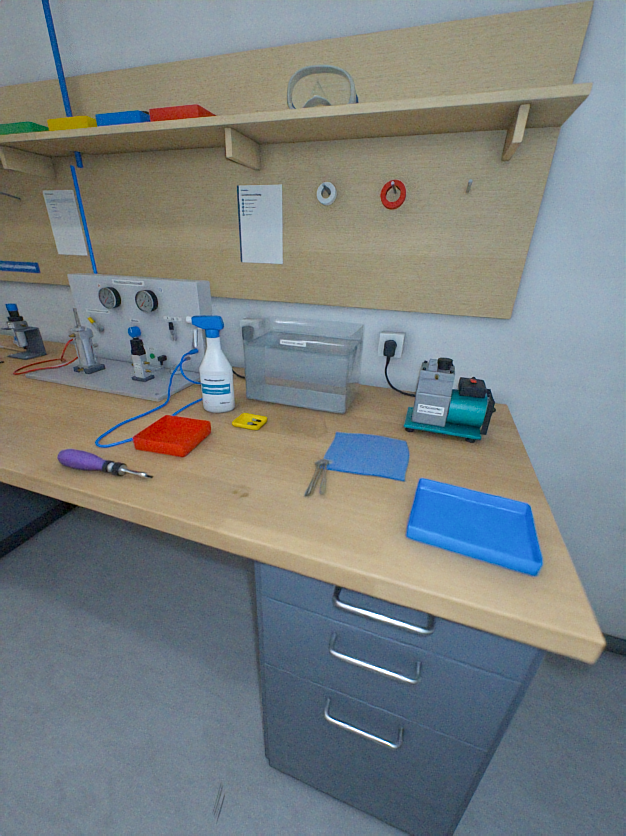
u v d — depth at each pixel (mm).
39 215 1331
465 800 709
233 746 1015
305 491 639
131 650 1247
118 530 1769
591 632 414
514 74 776
